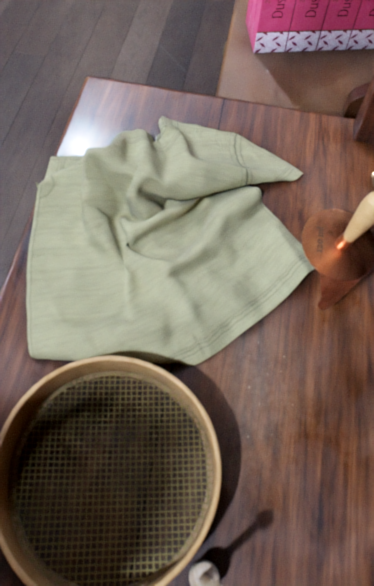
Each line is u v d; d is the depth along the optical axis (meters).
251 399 0.438
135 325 0.447
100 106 0.628
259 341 0.470
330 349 0.468
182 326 0.457
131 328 0.446
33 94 1.800
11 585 0.344
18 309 0.472
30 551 0.348
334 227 0.420
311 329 0.479
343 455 0.412
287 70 0.740
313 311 0.490
